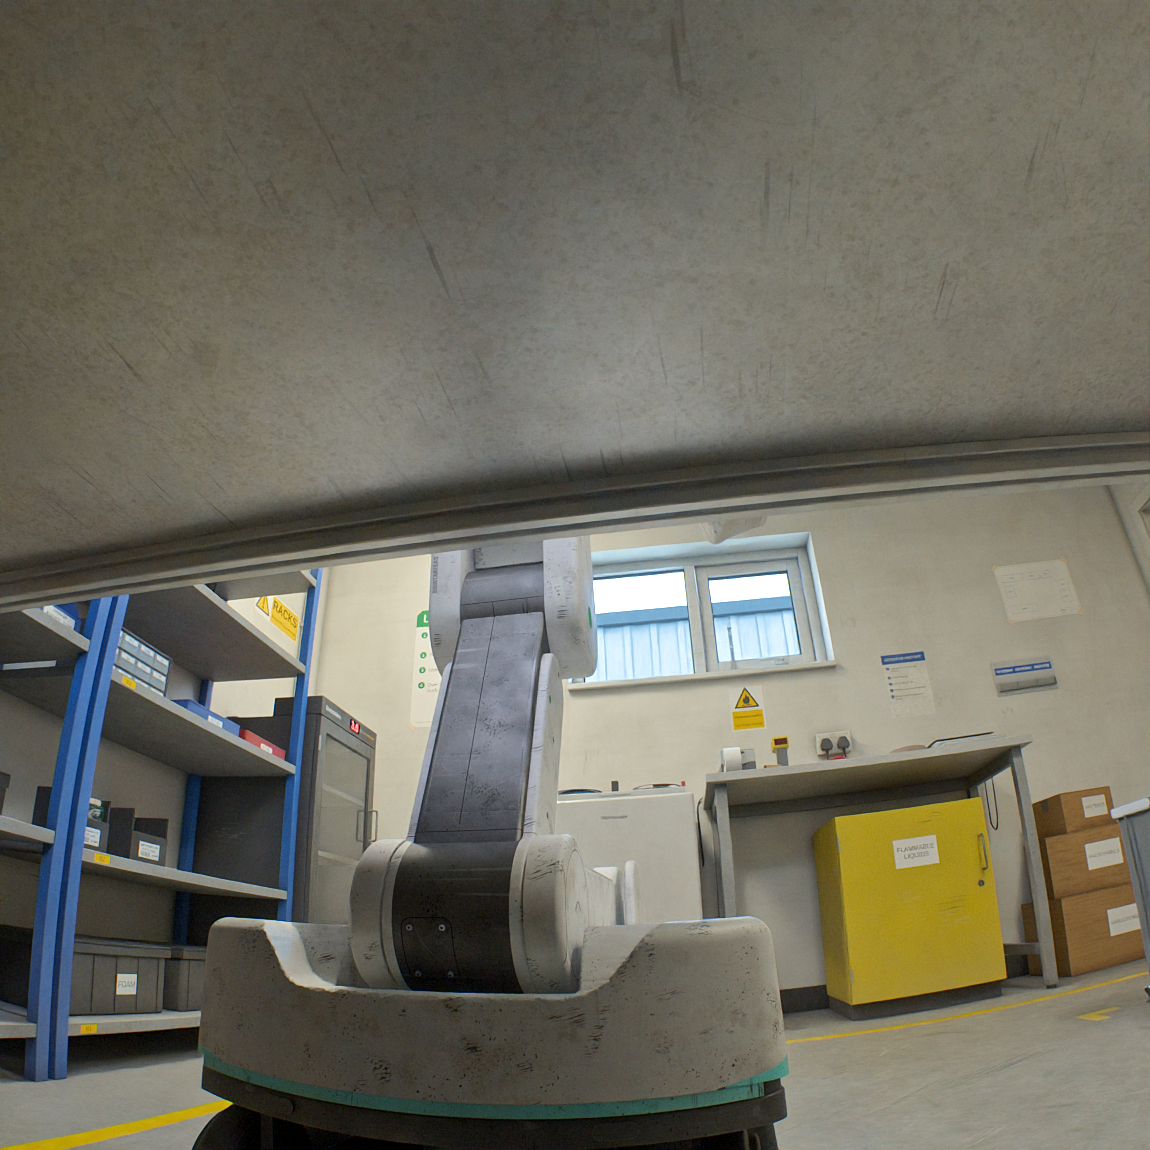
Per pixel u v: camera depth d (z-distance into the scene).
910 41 0.299
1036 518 3.301
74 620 1.436
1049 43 0.284
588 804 2.483
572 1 0.291
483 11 0.294
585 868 0.728
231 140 0.345
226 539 0.715
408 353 0.515
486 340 0.507
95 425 0.553
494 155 0.373
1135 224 0.383
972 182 0.375
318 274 0.442
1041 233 0.403
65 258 0.397
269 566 0.718
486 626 0.903
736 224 0.419
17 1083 0.978
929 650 3.112
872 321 0.490
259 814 2.332
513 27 0.303
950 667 3.060
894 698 3.046
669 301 0.478
